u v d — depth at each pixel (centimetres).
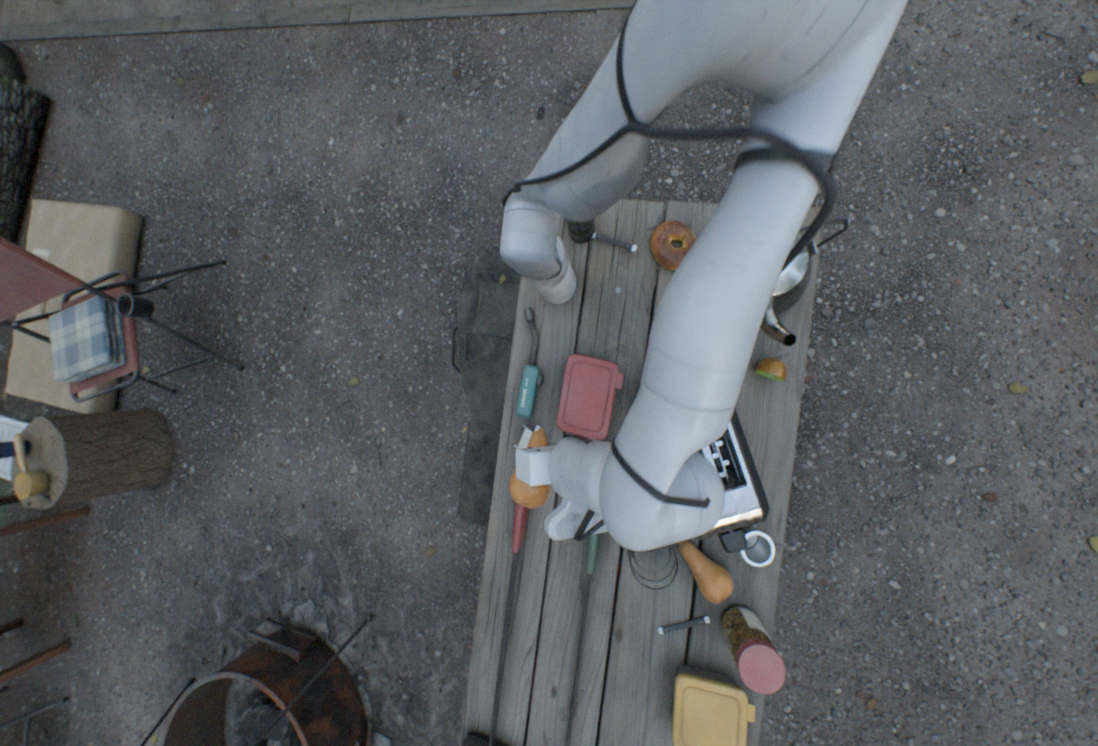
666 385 24.9
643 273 82.1
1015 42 129.9
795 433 74.5
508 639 85.6
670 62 20.7
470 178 173.0
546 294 76.8
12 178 230.1
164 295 211.7
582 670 81.8
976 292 129.5
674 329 23.9
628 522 27.1
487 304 153.2
